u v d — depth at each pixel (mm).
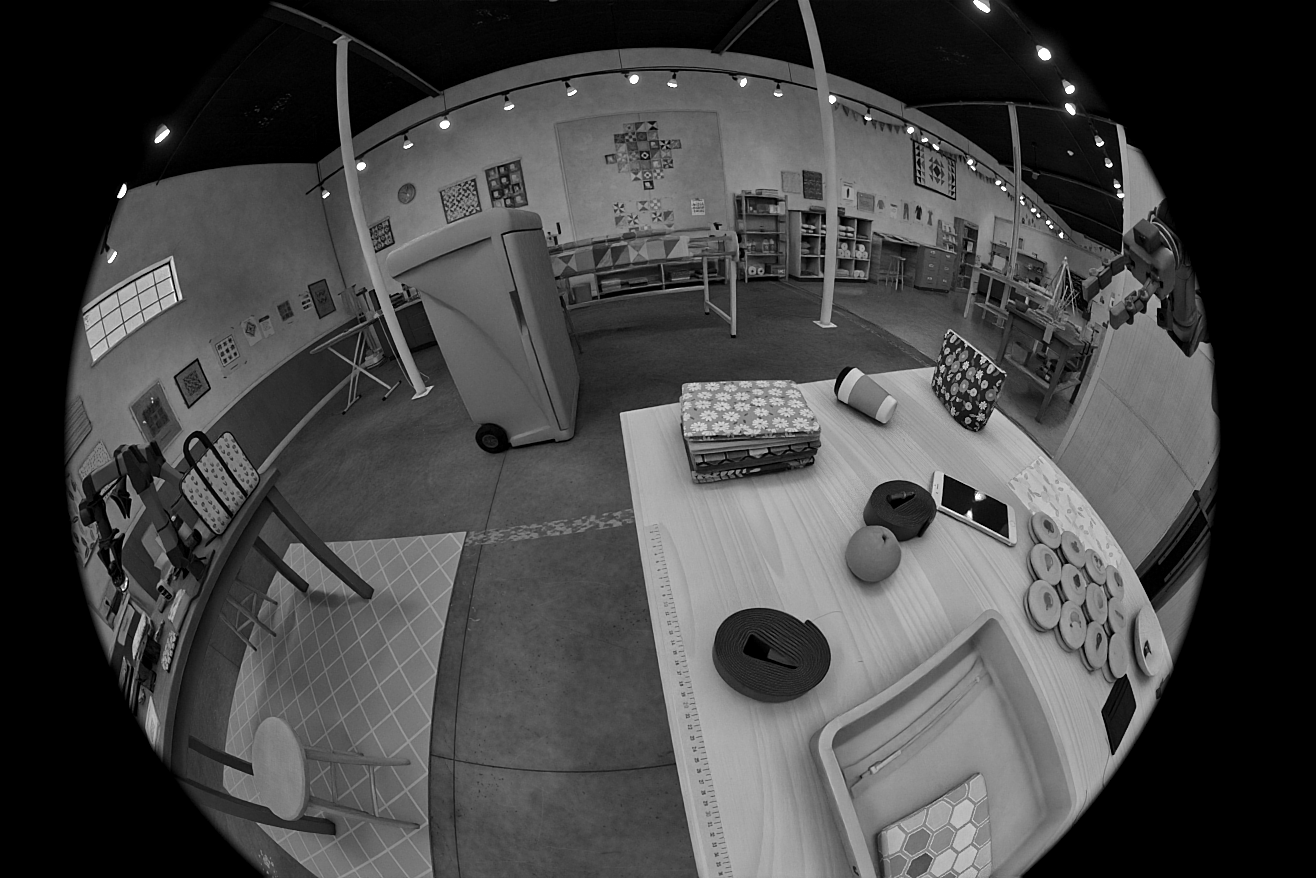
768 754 163
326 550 902
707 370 2378
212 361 1386
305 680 676
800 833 99
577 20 1571
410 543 1355
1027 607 157
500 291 1335
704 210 4228
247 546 516
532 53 2140
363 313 3995
